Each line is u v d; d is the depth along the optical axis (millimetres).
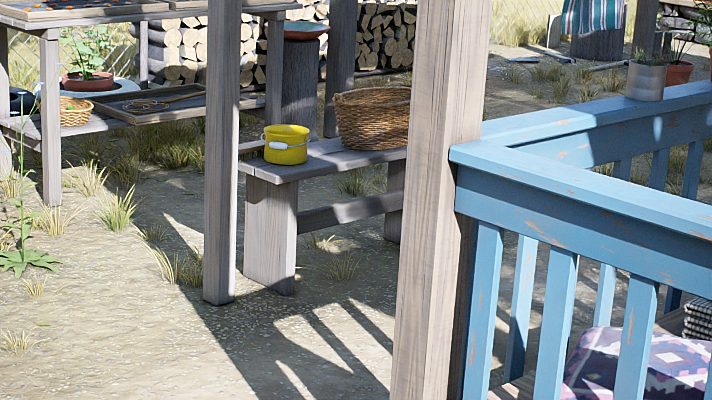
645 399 2074
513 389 2293
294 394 3080
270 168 3631
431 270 2105
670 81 7326
